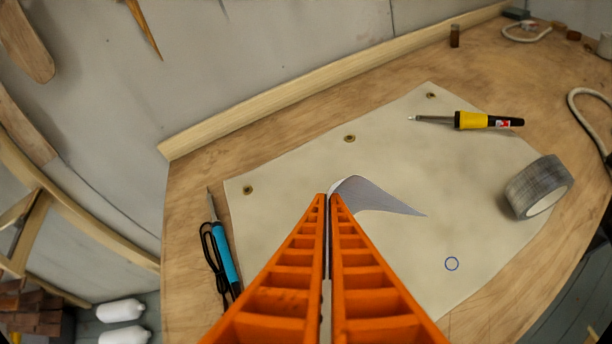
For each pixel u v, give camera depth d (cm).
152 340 79.6
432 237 29.4
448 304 21.1
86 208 61.7
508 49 60.8
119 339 69.3
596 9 50.2
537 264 18.9
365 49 70.3
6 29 23.5
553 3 74.4
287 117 65.0
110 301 100.0
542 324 41.6
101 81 46.4
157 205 73.4
